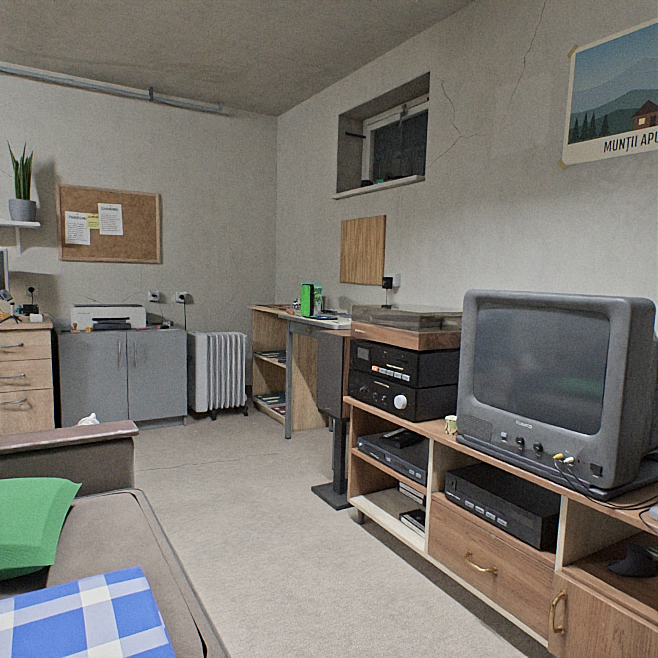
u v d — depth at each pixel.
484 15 2.218
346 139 3.332
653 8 1.630
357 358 2.012
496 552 1.455
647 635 1.081
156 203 3.619
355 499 2.121
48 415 2.829
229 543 1.952
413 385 1.723
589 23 1.814
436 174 2.516
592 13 1.803
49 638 0.827
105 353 3.065
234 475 2.601
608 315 1.140
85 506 1.331
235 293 4.035
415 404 1.719
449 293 2.473
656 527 1.047
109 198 3.464
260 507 2.256
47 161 3.264
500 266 2.200
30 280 3.295
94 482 1.447
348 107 3.164
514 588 1.405
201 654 0.840
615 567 1.252
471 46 2.288
